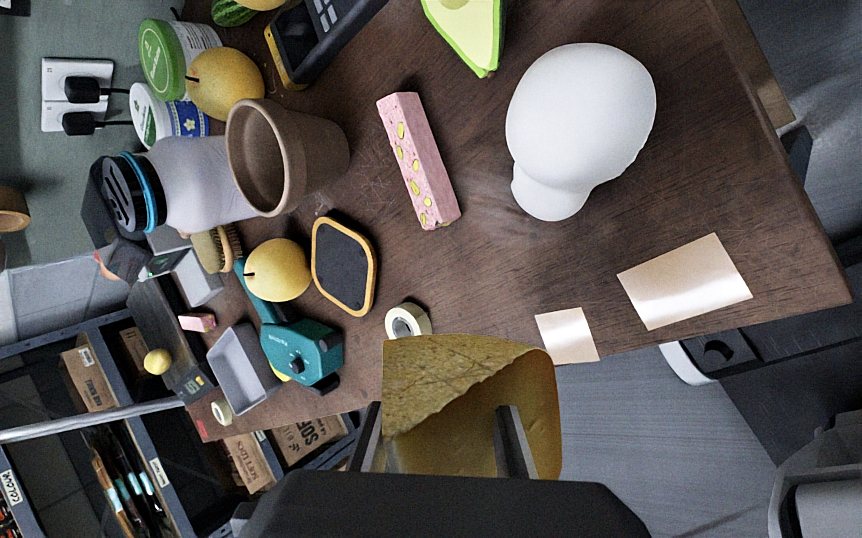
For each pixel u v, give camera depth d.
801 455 0.649
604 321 0.353
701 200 0.284
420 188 0.395
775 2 0.866
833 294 0.256
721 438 1.184
